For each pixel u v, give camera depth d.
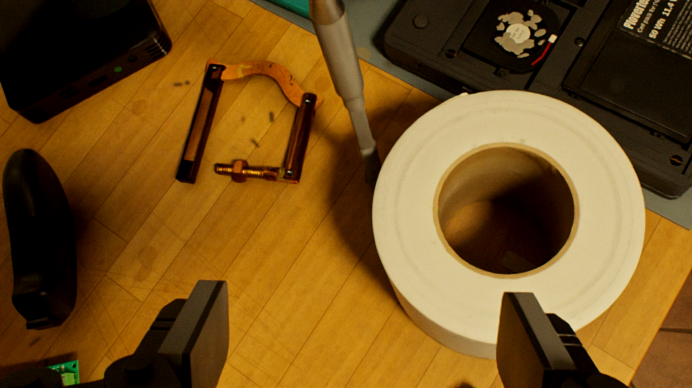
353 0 0.550
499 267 0.459
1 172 0.552
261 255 0.491
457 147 0.381
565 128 0.374
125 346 0.484
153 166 0.531
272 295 0.479
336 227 0.488
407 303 0.376
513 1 0.496
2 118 0.571
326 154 0.509
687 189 0.434
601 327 0.436
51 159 0.549
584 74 0.469
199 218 0.509
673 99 0.451
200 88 0.548
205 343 0.138
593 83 0.465
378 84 0.522
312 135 0.517
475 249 0.466
